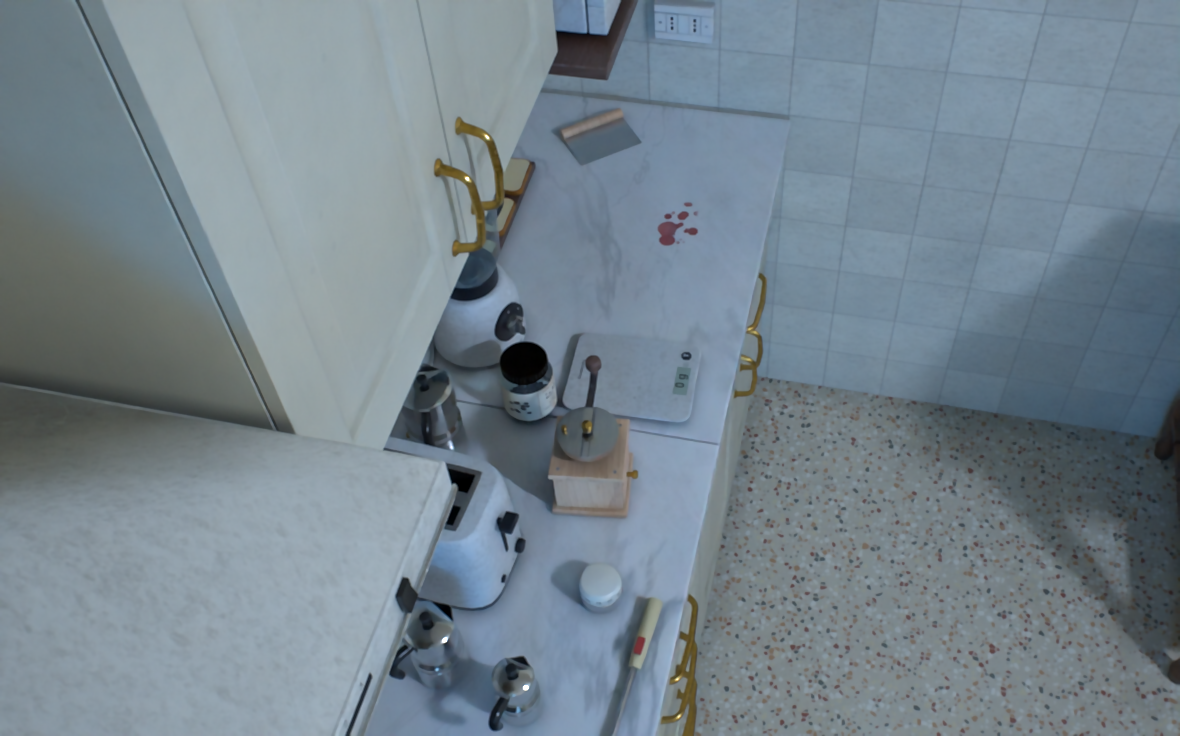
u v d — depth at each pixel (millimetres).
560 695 1676
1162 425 2926
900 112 2393
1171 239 2475
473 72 1377
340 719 859
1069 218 2498
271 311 973
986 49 2234
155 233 871
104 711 743
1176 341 2696
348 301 1124
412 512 964
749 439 3031
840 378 3086
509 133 1542
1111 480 2893
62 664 734
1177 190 2377
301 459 964
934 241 2639
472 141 1402
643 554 1815
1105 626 2649
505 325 2011
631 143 2435
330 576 891
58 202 870
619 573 1751
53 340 1027
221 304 924
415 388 1828
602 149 2427
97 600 761
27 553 738
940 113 2371
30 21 732
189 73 806
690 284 2173
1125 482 2888
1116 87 2230
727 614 2719
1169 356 2738
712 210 2296
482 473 1699
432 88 1250
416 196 1274
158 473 888
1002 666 2602
